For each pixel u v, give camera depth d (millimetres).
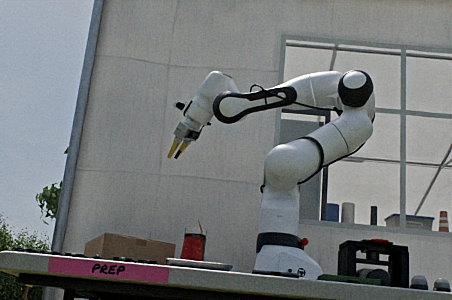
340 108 1866
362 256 2216
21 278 1491
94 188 2284
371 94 1796
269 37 2472
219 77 1937
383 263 1859
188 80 2417
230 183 2294
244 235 2236
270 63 2438
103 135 2345
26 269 1440
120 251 1664
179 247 2220
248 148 2335
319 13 2510
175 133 1943
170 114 2374
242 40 2466
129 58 2438
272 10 2512
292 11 2512
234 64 2436
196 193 2281
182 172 2303
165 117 2370
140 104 2381
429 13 2515
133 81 2408
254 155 2327
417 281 1500
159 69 2432
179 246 2221
